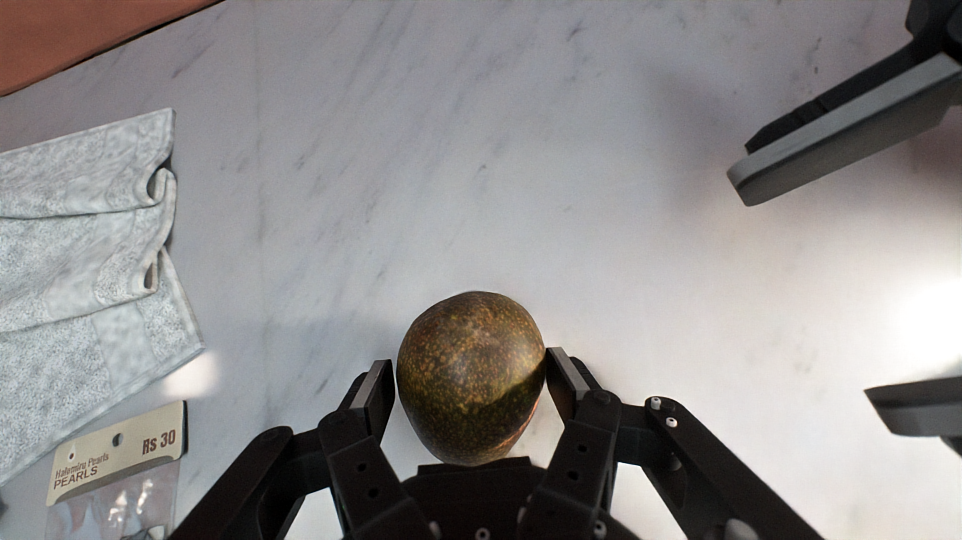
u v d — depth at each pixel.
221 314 0.230
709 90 0.243
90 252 0.244
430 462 0.187
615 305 0.203
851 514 0.160
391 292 0.222
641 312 0.200
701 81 0.247
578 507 0.064
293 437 0.100
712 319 0.194
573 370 0.127
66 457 0.207
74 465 0.205
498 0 0.297
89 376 0.222
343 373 0.208
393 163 0.254
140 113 0.302
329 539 0.181
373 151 0.260
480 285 0.216
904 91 0.065
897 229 0.199
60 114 0.314
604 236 0.217
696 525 0.082
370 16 0.309
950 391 0.058
